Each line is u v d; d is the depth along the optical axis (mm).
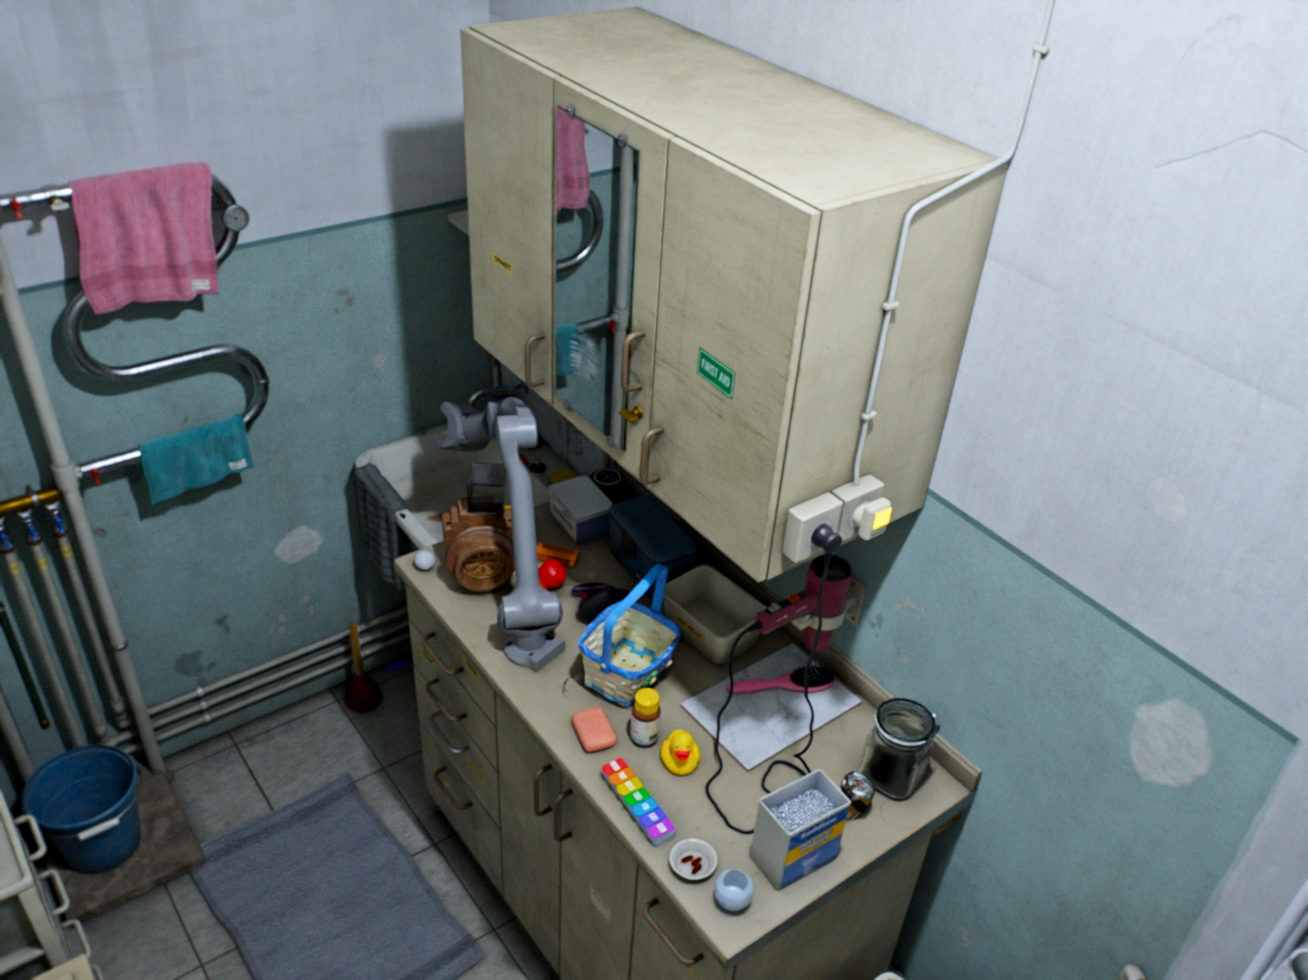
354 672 3396
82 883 2749
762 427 1627
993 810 2072
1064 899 1996
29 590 2623
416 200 2713
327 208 2587
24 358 2264
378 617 3313
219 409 2680
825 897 1901
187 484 2624
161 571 2811
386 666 3354
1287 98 1279
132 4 2140
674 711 2192
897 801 2053
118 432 2557
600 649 2243
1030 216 1601
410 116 2595
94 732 2872
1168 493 1566
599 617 2210
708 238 1586
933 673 2083
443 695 2585
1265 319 1380
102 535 2663
